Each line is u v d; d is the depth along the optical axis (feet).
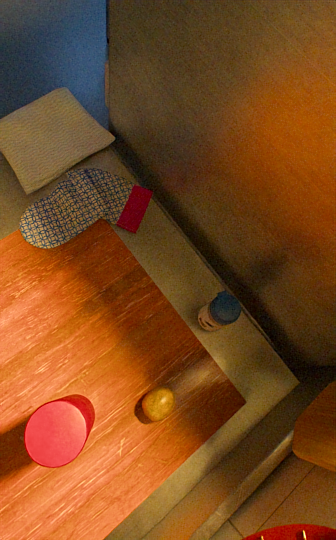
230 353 1.842
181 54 1.254
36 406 1.626
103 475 1.579
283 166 1.170
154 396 1.583
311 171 1.086
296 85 0.956
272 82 1.013
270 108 1.074
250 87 1.089
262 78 1.033
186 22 1.146
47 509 1.508
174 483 1.617
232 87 1.150
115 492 1.565
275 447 1.422
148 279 1.893
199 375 1.776
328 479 1.150
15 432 1.581
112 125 2.083
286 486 1.273
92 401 1.667
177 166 1.743
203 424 1.707
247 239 1.608
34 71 5.199
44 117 2.086
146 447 1.640
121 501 1.557
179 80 1.347
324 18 0.799
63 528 1.496
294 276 1.475
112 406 1.673
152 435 1.659
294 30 0.872
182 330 1.834
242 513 1.316
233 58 1.077
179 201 1.947
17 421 1.596
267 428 1.625
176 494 1.604
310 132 1.007
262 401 1.789
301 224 1.260
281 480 1.327
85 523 1.513
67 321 1.765
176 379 1.754
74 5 5.724
